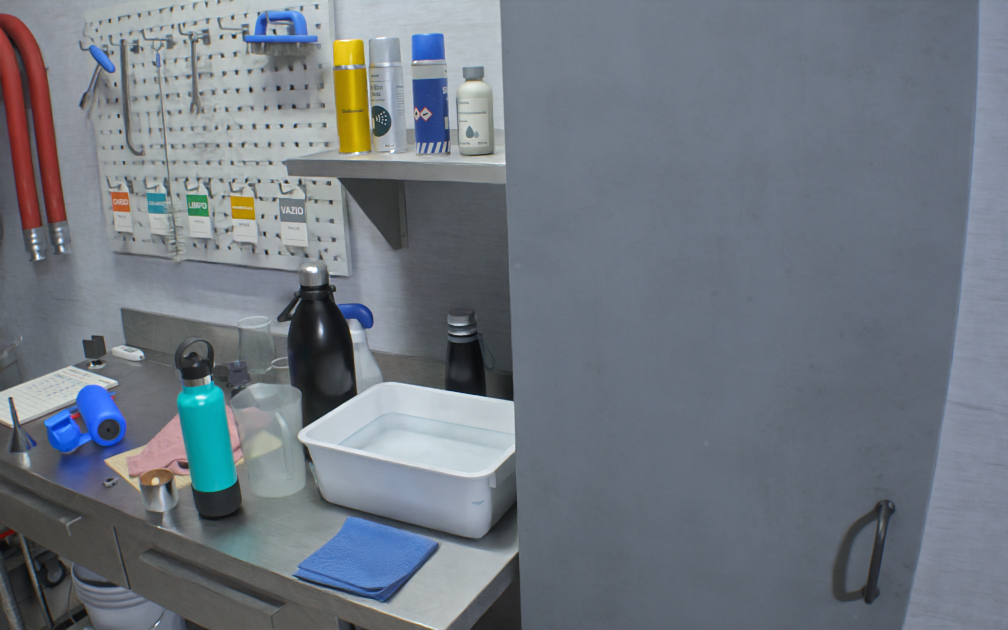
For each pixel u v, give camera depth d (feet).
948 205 2.418
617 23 2.764
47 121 6.433
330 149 5.224
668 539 3.229
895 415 2.673
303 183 5.408
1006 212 3.582
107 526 4.409
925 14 2.293
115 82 6.180
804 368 2.787
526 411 3.380
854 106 2.476
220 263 6.134
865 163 2.509
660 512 3.213
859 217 2.564
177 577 3.990
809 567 2.971
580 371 3.210
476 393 4.824
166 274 6.479
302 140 5.312
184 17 5.528
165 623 6.205
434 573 3.679
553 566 3.538
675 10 2.658
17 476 4.747
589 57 2.846
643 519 3.258
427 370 5.397
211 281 6.236
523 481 3.485
